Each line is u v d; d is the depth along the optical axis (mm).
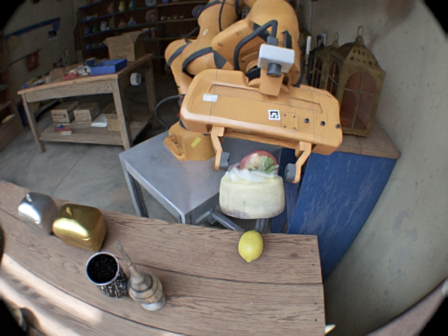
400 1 455
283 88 274
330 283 1048
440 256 334
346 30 1021
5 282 342
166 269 476
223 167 265
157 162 802
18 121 2596
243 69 316
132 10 3448
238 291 438
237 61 285
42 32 2807
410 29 456
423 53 422
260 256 507
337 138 263
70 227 432
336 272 1009
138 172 757
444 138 379
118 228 557
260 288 442
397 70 596
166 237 546
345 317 760
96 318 354
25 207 455
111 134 2101
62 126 2250
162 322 374
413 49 471
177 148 852
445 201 361
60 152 2222
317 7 1523
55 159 2115
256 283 453
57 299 365
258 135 295
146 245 523
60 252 471
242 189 249
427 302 134
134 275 330
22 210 451
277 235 554
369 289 653
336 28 1173
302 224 856
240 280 459
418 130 505
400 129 612
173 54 649
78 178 1882
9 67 2280
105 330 337
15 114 2565
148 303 352
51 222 500
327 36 1372
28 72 2798
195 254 511
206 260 499
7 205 566
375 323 524
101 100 3406
